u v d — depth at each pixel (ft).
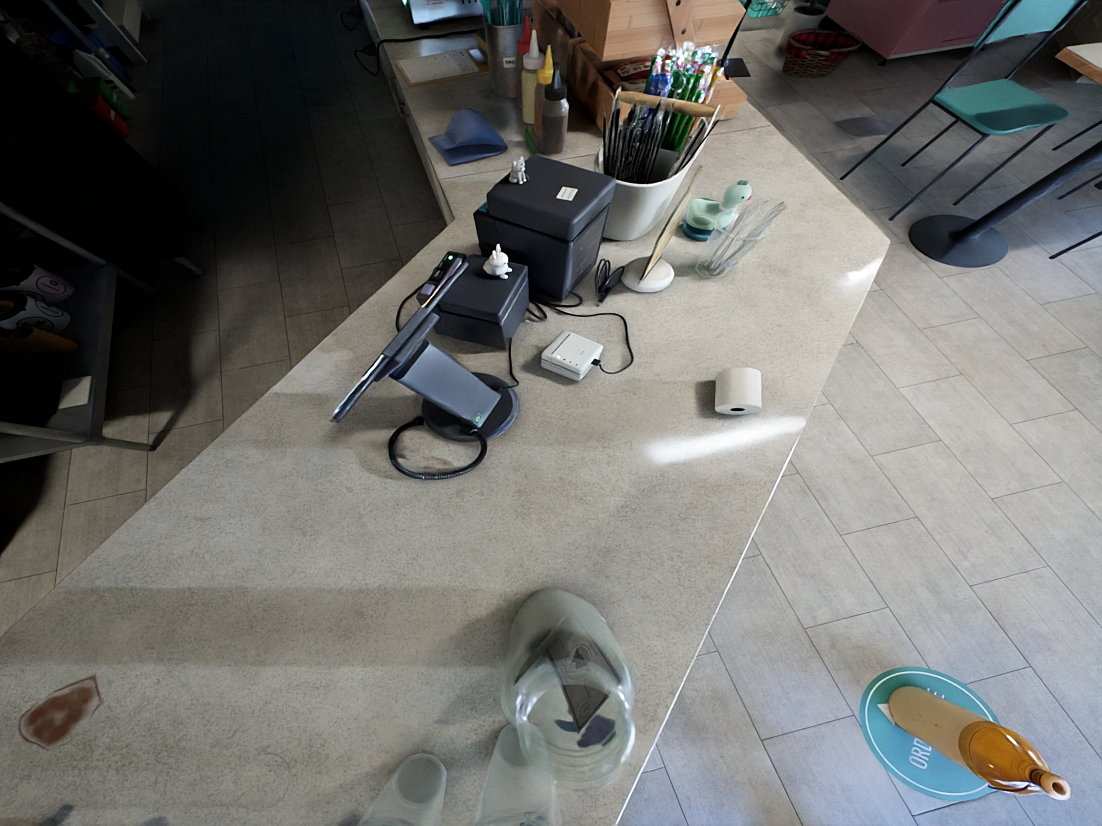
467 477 1.843
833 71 7.852
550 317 2.208
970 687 3.690
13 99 3.849
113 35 8.020
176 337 5.541
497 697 1.491
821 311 2.184
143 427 4.979
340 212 6.505
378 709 1.484
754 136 2.820
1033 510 4.329
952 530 4.263
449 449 1.901
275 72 8.287
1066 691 3.662
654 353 2.097
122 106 7.582
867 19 7.718
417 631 1.587
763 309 2.199
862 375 5.056
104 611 1.642
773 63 8.015
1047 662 3.757
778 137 2.810
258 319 5.638
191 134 7.467
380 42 3.452
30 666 1.566
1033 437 4.669
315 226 6.384
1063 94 7.380
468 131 2.665
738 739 3.570
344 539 1.740
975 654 3.796
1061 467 4.516
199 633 1.601
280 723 1.473
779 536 4.277
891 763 3.477
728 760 3.511
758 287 2.263
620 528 1.733
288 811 1.369
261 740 1.453
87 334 4.656
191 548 1.739
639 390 2.009
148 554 1.732
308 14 9.284
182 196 5.998
